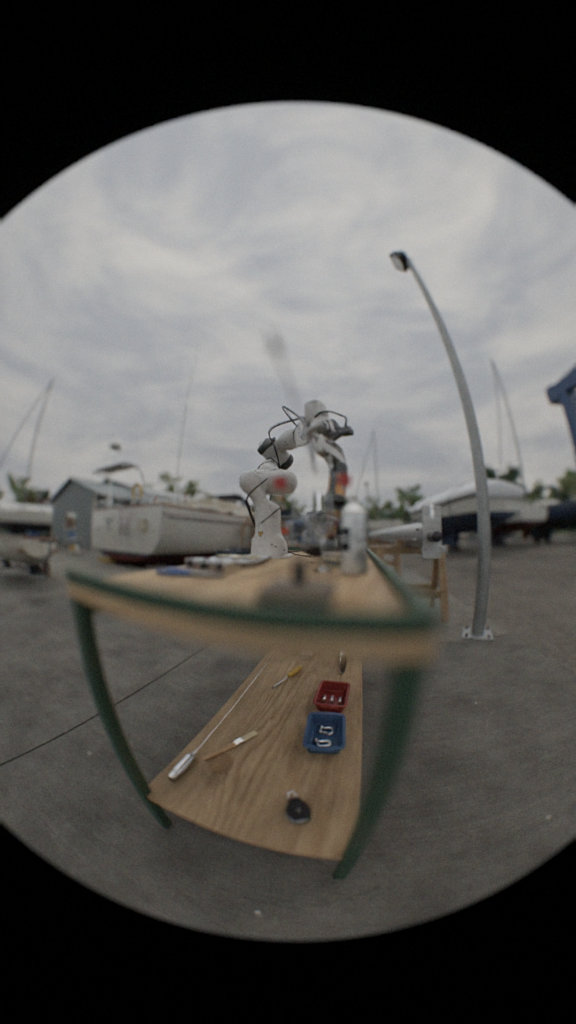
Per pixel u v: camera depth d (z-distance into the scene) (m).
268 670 1.112
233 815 0.294
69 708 0.650
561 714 0.465
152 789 0.315
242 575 0.556
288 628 0.219
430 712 0.880
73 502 11.048
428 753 0.613
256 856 0.231
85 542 10.453
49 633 1.303
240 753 0.536
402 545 2.514
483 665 1.178
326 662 1.199
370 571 0.608
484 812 0.236
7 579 2.316
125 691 0.965
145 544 5.363
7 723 0.313
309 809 0.316
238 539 8.298
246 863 0.201
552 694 0.628
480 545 1.714
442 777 0.465
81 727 0.572
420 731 0.762
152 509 5.360
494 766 0.413
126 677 1.104
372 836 0.289
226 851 0.235
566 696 0.550
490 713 0.725
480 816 0.228
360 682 0.974
